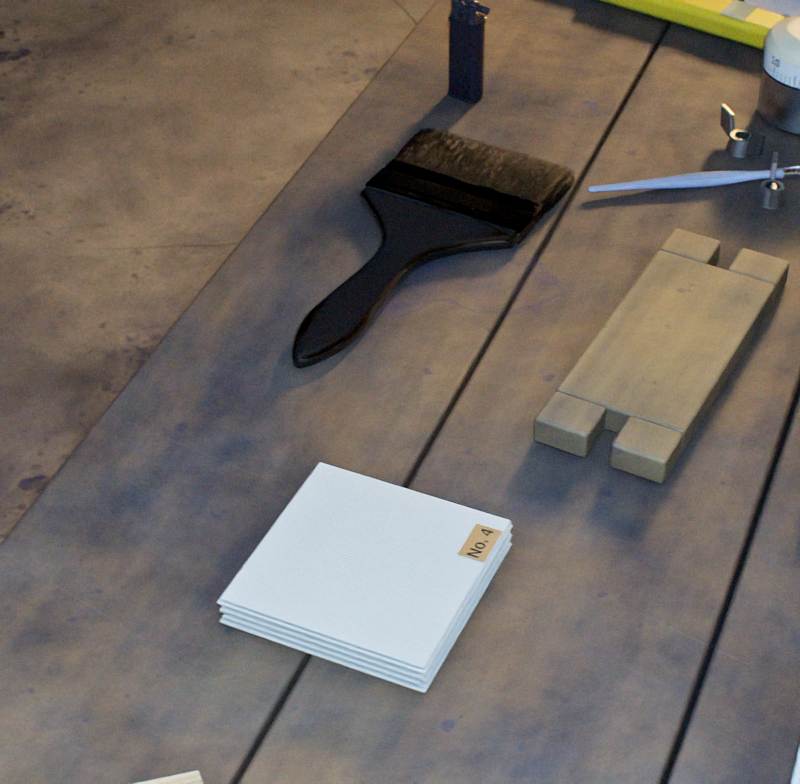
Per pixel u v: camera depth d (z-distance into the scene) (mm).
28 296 2324
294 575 789
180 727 742
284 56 2820
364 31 2884
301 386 917
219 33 2883
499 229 1009
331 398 910
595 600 799
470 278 990
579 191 1058
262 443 883
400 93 1149
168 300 2315
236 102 2708
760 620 789
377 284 969
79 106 2704
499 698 754
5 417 2133
